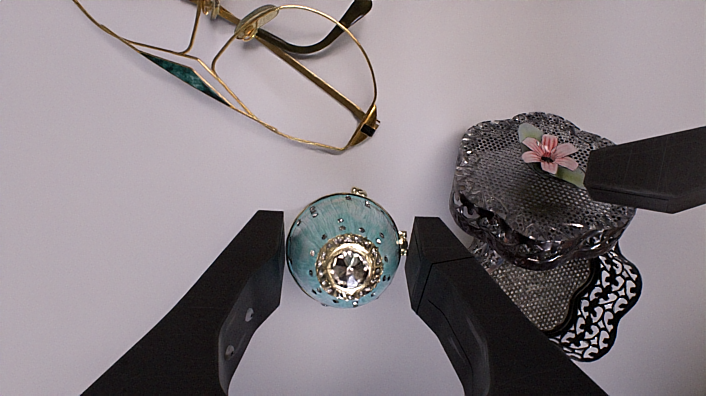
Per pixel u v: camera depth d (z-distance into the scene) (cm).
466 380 13.0
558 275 20.6
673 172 10.1
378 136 19.5
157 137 18.9
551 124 18.2
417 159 19.7
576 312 20.3
